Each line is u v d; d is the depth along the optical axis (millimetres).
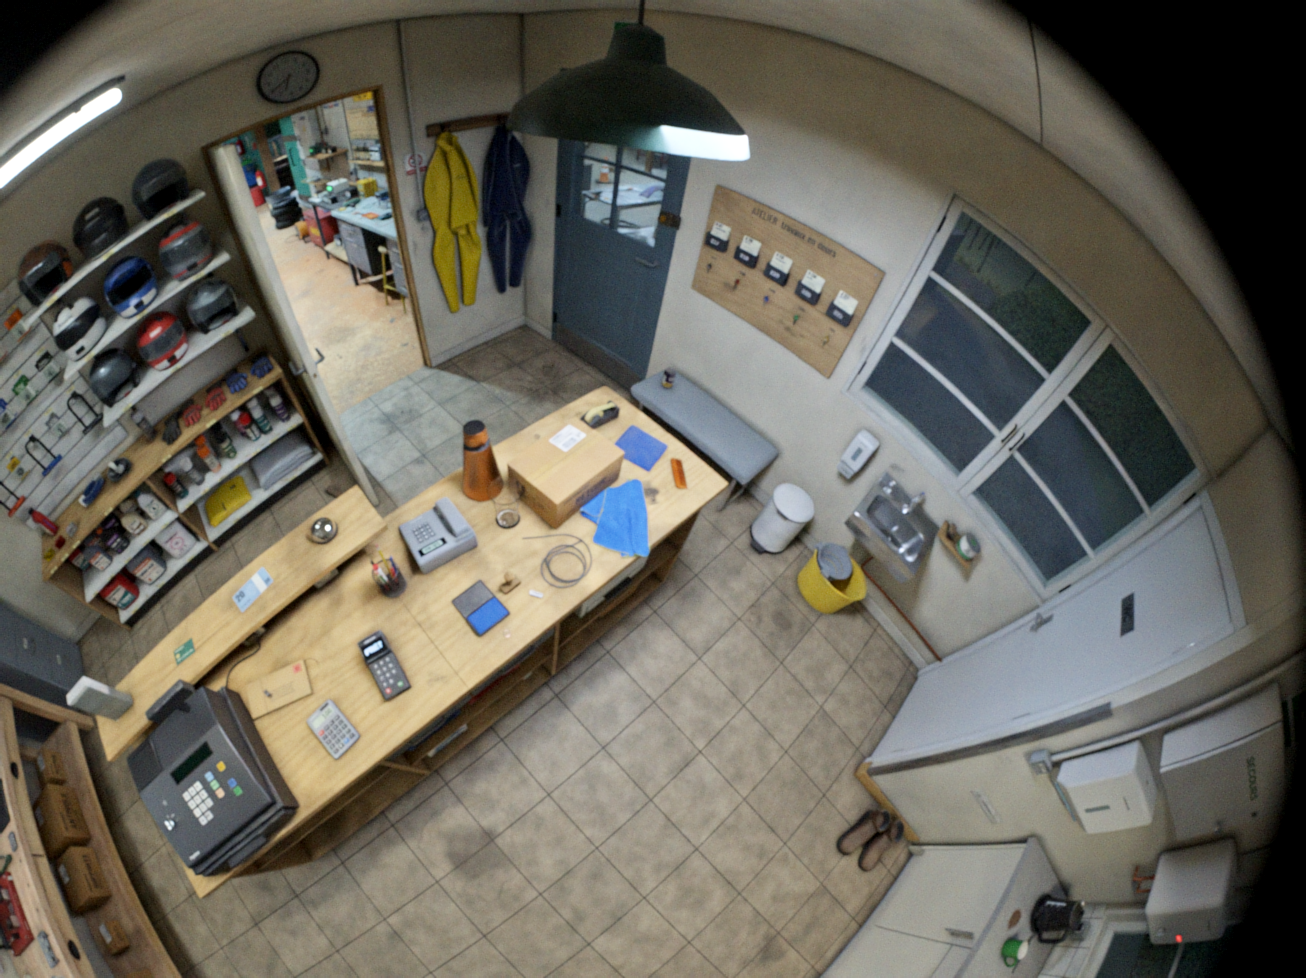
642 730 2115
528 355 3123
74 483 1562
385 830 1893
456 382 2990
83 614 2094
